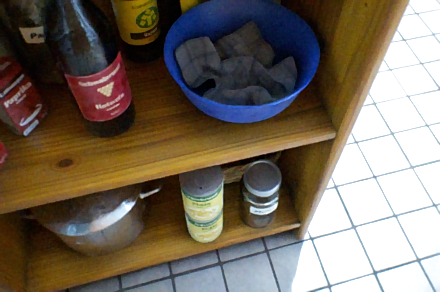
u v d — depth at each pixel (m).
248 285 0.887
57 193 0.529
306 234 0.957
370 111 1.174
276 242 0.944
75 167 0.550
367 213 0.991
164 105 0.616
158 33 0.634
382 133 1.130
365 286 0.892
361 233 0.962
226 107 0.509
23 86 0.533
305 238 0.951
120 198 0.740
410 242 0.953
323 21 0.567
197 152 0.569
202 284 0.885
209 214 0.740
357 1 0.469
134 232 0.821
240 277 0.896
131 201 0.745
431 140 1.121
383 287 0.892
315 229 0.964
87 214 0.719
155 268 0.902
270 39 0.649
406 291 0.888
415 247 0.946
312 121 0.606
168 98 0.624
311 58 0.572
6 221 0.754
